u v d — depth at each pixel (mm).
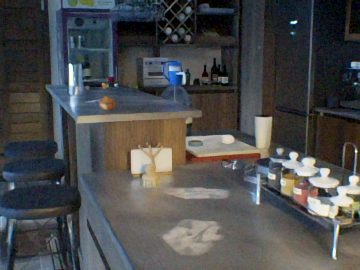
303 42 4560
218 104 5503
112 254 1536
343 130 4204
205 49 5832
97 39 5329
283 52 4902
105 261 1735
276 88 5072
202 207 1629
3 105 5201
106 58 5235
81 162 2835
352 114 4071
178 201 1694
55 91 3200
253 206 1639
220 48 5892
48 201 2212
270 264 1198
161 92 5319
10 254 2174
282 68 4938
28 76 5243
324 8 4442
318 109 4495
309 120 4590
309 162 1432
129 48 5533
